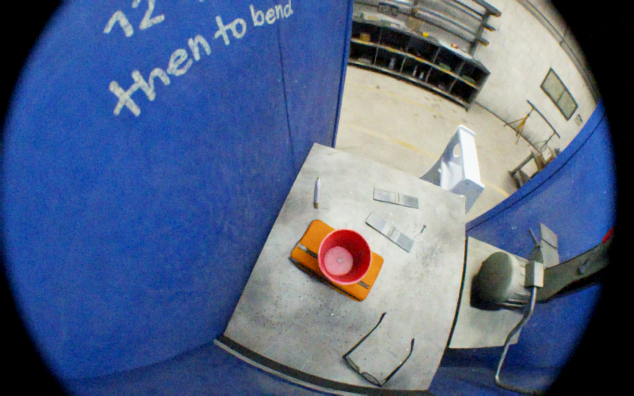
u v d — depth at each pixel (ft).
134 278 0.396
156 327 0.493
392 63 7.471
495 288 1.040
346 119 6.368
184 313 0.691
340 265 1.323
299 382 0.861
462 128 2.169
